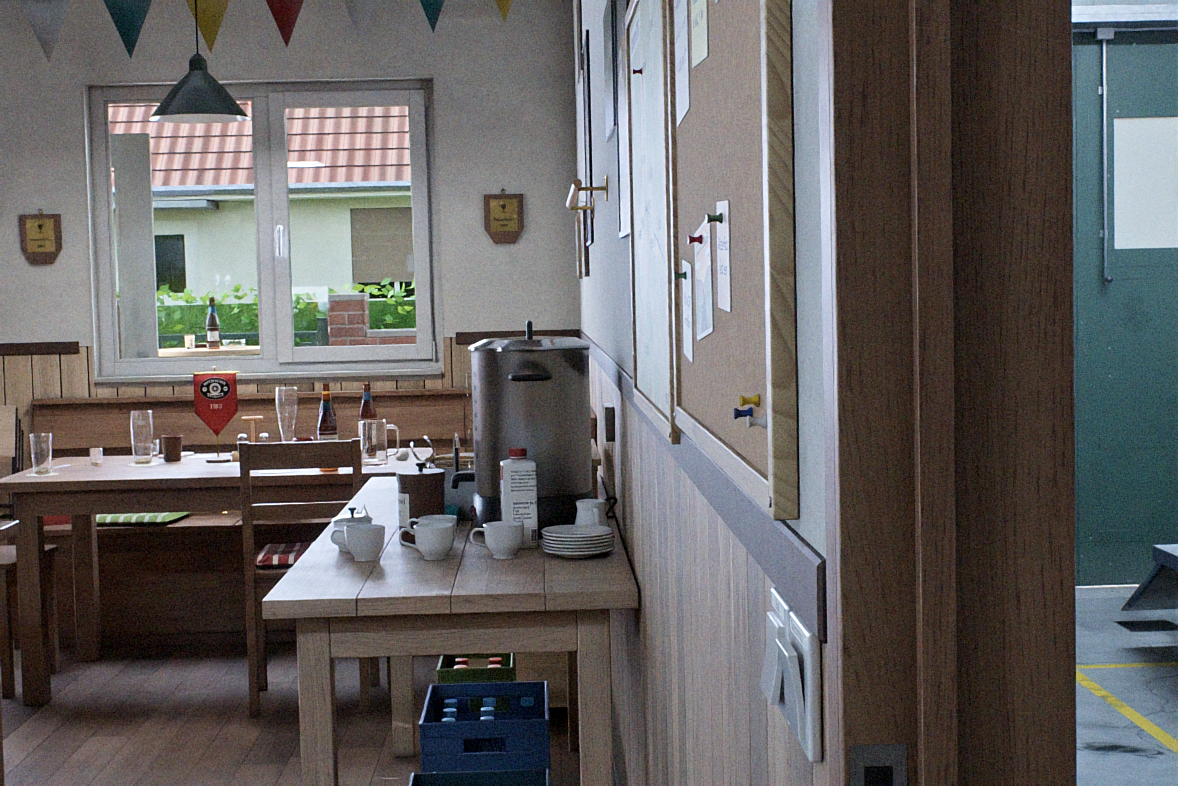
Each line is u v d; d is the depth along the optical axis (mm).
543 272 7033
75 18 6910
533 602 3061
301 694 3119
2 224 6952
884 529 954
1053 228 947
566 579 3191
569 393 3721
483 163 6998
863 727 961
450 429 7020
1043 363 951
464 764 4029
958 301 948
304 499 5710
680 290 1904
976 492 955
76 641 6392
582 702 3136
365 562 3448
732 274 1391
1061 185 946
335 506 5457
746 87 1269
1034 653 962
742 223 1315
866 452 951
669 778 2457
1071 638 962
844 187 942
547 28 6972
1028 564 958
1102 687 5623
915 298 938
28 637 5709
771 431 1134
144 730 5358
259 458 5410
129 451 7003
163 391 7015
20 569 5694
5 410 6859
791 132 1121
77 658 6395
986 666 961
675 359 1928
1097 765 4728
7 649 5810
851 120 940
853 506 953
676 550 2217
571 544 3405
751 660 1434
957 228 945
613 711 4530
